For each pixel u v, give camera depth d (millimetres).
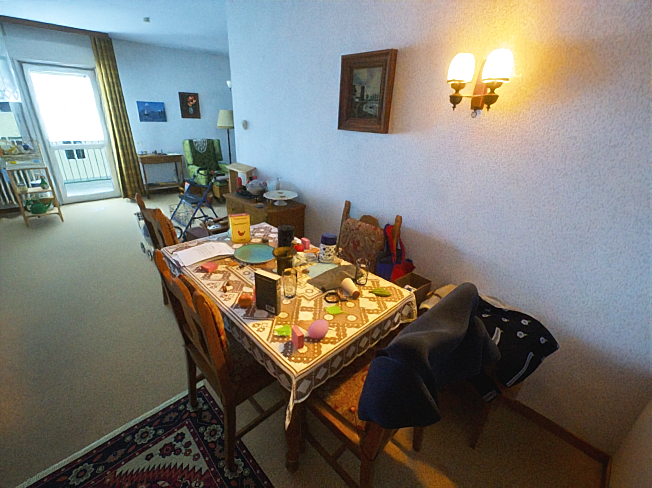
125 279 2954
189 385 1665
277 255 1647
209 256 1763
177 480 1377
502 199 1568
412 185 1923
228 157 6770
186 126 5962
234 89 3139
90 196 5259
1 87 4014
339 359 1206
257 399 1783
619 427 1440
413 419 785
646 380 1328
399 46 1766
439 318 1036
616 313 1346
